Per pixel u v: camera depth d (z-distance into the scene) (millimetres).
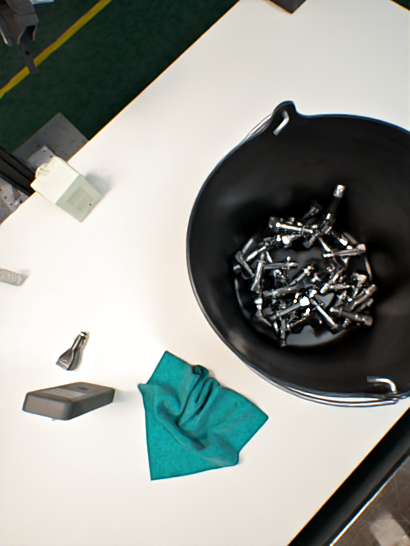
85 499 541
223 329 380
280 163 465
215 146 658
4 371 607
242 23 718
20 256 657
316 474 508
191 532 511
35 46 1796
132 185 662
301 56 681
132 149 681
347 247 548
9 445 576
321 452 514
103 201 662
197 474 528
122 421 561
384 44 663
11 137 1677
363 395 321
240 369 556
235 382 553
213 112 677
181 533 512
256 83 679
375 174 447
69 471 554
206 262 434
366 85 647
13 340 619
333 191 493
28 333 618
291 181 508
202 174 648
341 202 531
